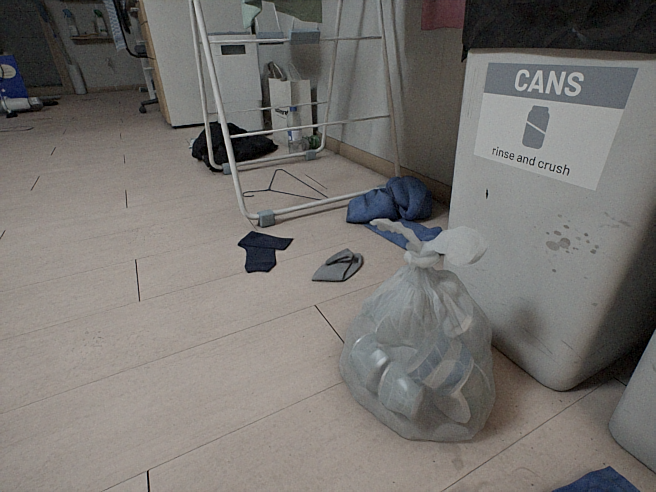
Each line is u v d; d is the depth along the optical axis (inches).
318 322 25.90
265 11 78.73
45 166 62.54
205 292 29.42
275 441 18.26
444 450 17.63
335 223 39.91
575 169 15.79
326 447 17.91
